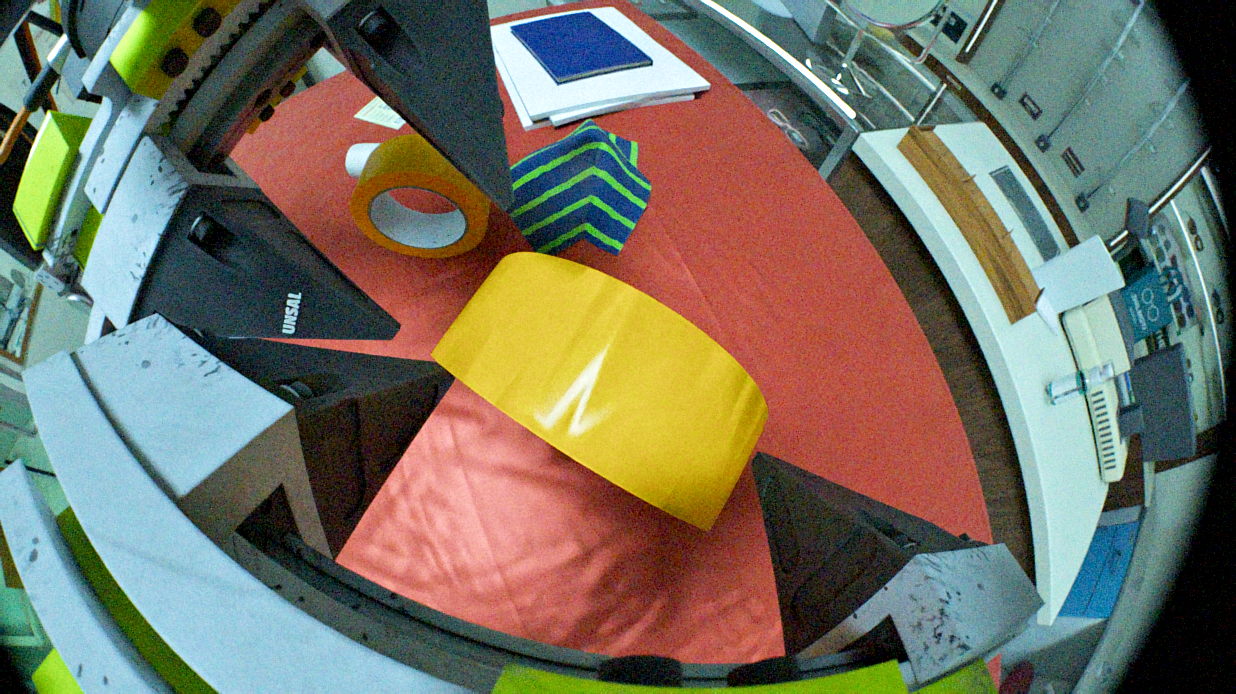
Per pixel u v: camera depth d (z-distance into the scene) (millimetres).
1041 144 588
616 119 381
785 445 243
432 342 284
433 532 227
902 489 216
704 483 78
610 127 375
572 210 328
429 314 294
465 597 208
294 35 54
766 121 384
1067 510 118
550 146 332
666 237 316
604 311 81
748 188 338
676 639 191
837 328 277
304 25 54
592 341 79
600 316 81
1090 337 154
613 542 223
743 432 85
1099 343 139
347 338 86
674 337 79
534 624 200
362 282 309
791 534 69
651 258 308
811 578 55
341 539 53
